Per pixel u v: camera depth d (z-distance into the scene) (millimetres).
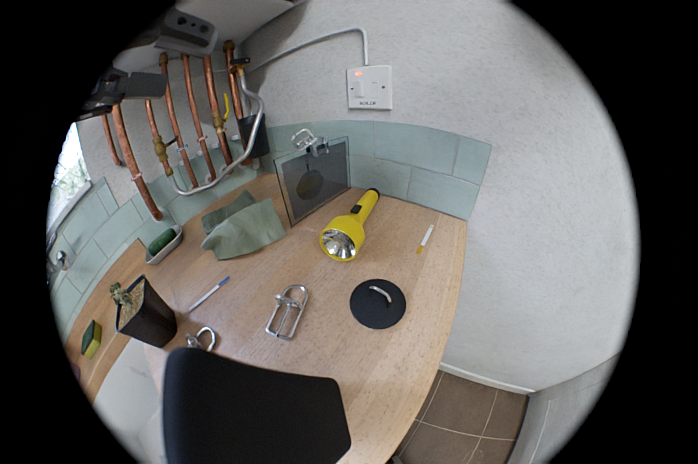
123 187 172
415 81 183
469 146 204
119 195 167
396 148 282
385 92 216
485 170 211
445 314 170
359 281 213
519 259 248
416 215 306
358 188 395
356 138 310
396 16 102
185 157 263
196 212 386
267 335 166
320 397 77
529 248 222
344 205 340
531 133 122
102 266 146
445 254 234
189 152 303
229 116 348
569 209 126
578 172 85
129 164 146
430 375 126
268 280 220
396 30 125
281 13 135
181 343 145
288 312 181
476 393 598
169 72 128
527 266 240
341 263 235
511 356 398
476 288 362
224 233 226
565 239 152
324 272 226
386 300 180
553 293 208
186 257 263
